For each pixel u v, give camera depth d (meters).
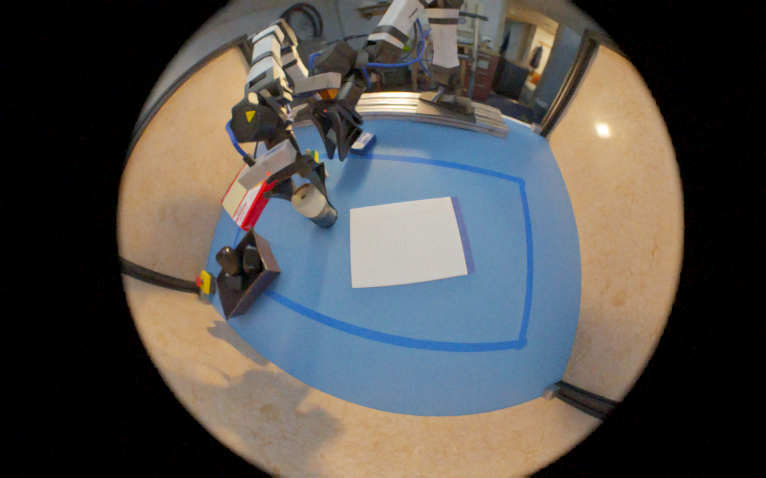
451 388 0.207
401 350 0.251
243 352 0.190
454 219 0.334
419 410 0.187
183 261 0.204
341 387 0.215
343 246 0.332
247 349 0.212
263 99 0.123
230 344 0.180
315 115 0.222
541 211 0.335
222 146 0.332
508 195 0.356
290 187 0.265
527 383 0.176
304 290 0.300
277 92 0.148
